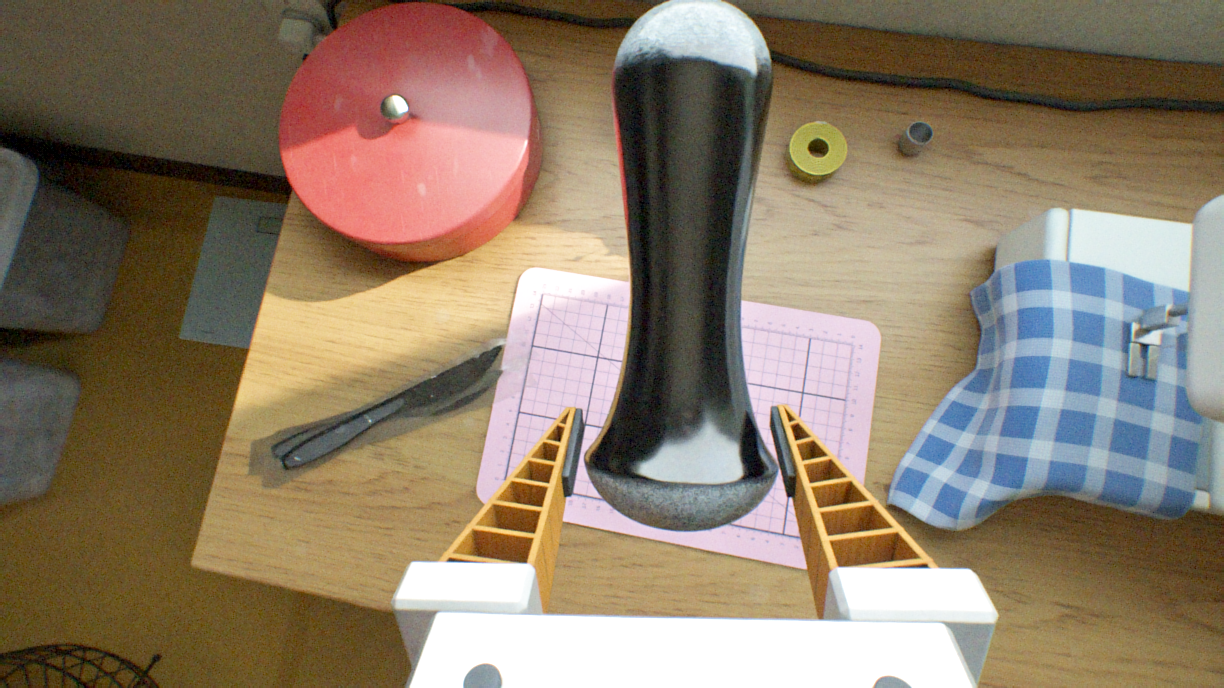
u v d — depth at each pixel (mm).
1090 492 365
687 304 180
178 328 1277
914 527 439
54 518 1228
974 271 466
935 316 462
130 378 1266
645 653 104
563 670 102
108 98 968
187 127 1031
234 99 883
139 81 882
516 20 529
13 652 1065
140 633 1178
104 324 1291
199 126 1016
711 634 106
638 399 183
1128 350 375
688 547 448
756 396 460
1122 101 473
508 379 476
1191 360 278
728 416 180
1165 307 358
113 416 1255
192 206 1321
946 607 115
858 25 510
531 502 164
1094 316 379
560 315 481
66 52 834
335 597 460
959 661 99
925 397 453
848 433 451
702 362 180
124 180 1344
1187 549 424
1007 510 436
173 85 874
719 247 180
